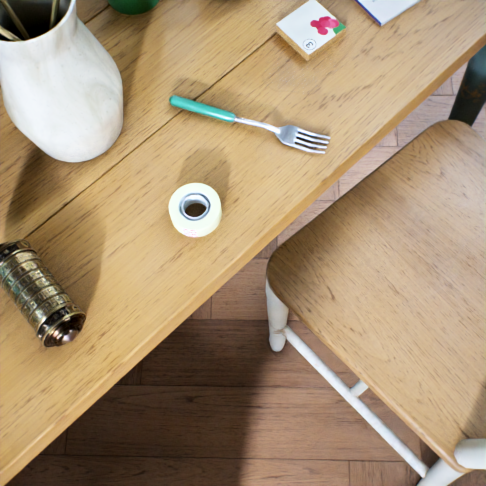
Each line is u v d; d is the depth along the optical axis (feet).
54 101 2.256
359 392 4.108
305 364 4.770
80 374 2.311
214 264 2.442
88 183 2.587
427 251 3.460
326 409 4.648
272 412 4.655
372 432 4.579
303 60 2.760
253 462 4.537
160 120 2.680
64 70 2.189
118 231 2.506
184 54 2.795
